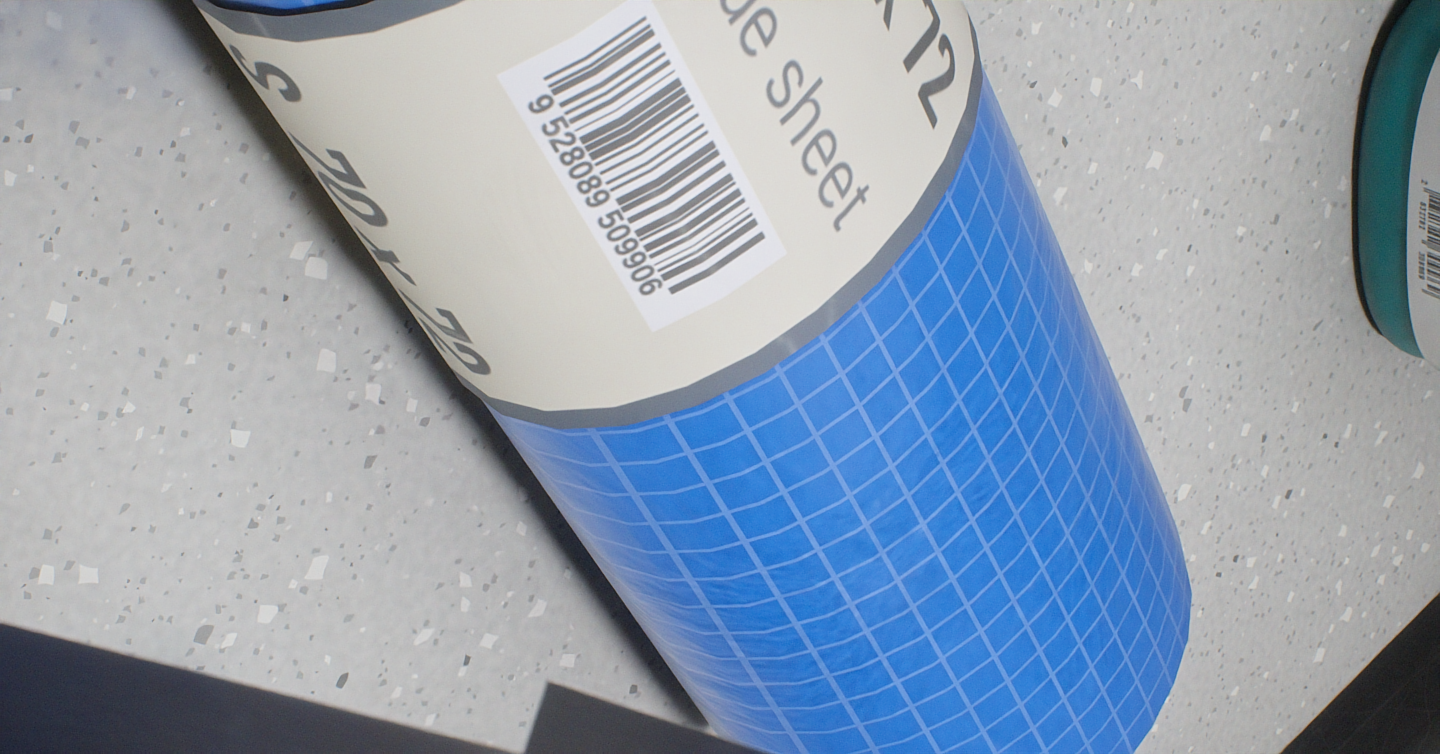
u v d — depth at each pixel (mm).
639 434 323
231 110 332
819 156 305
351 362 359
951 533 350
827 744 373
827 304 316
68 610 343
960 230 332
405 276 311
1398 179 494
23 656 59
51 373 328
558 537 398
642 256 300
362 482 368
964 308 336
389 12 272
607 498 336
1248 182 483
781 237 307
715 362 314
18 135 313
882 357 327
